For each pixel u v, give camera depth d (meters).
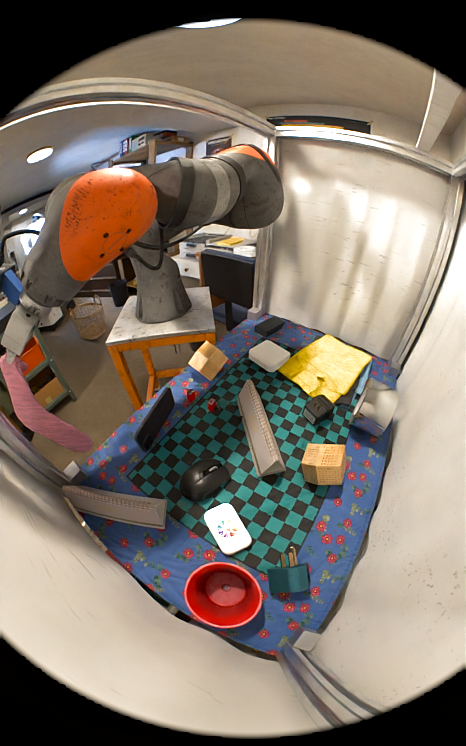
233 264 0.997
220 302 2.024
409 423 0.439
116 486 0.386
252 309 0.855
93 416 1.289
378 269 0.578
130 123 0.665
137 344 0.745
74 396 1.342
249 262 0.939
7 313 0.711
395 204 0.420
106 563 0.234
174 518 0.359
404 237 0.472
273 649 0.177
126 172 0.149
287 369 0.648
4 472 0.165
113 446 0.452
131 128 0.973
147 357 1.215
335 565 0.301
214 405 0.539
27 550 0.092
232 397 0.582
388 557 0.227
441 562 0.119
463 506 0.147
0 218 0.567
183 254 1.789
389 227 0.477
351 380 0.607
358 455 0.475
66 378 1.513
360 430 0.525
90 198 0.141
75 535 0.239
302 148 0.430
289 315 0.869
